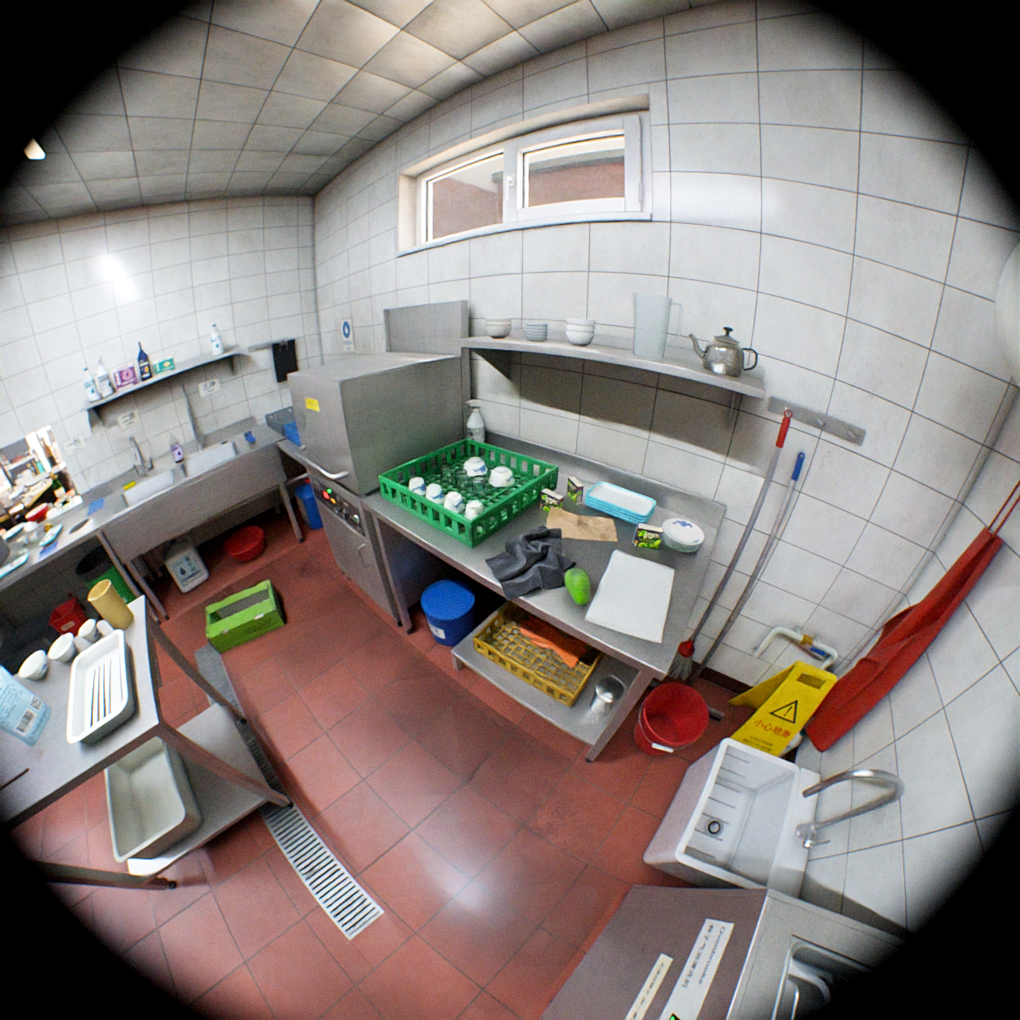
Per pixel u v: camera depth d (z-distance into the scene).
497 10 0.348
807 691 0.794
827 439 0.743
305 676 1.425
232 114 0.548
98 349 1.014
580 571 0.838
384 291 1.725
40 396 0.758
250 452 1.813
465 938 0.507
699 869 0.505
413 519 1.174
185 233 1.161
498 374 1.495
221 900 0.412
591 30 0.407
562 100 0.666
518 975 0.393
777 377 0.789
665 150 0.620
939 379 0.399
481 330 1.442
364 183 1.410
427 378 1.346
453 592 1.672
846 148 0.288
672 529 1.061
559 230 1.002
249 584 1.941
